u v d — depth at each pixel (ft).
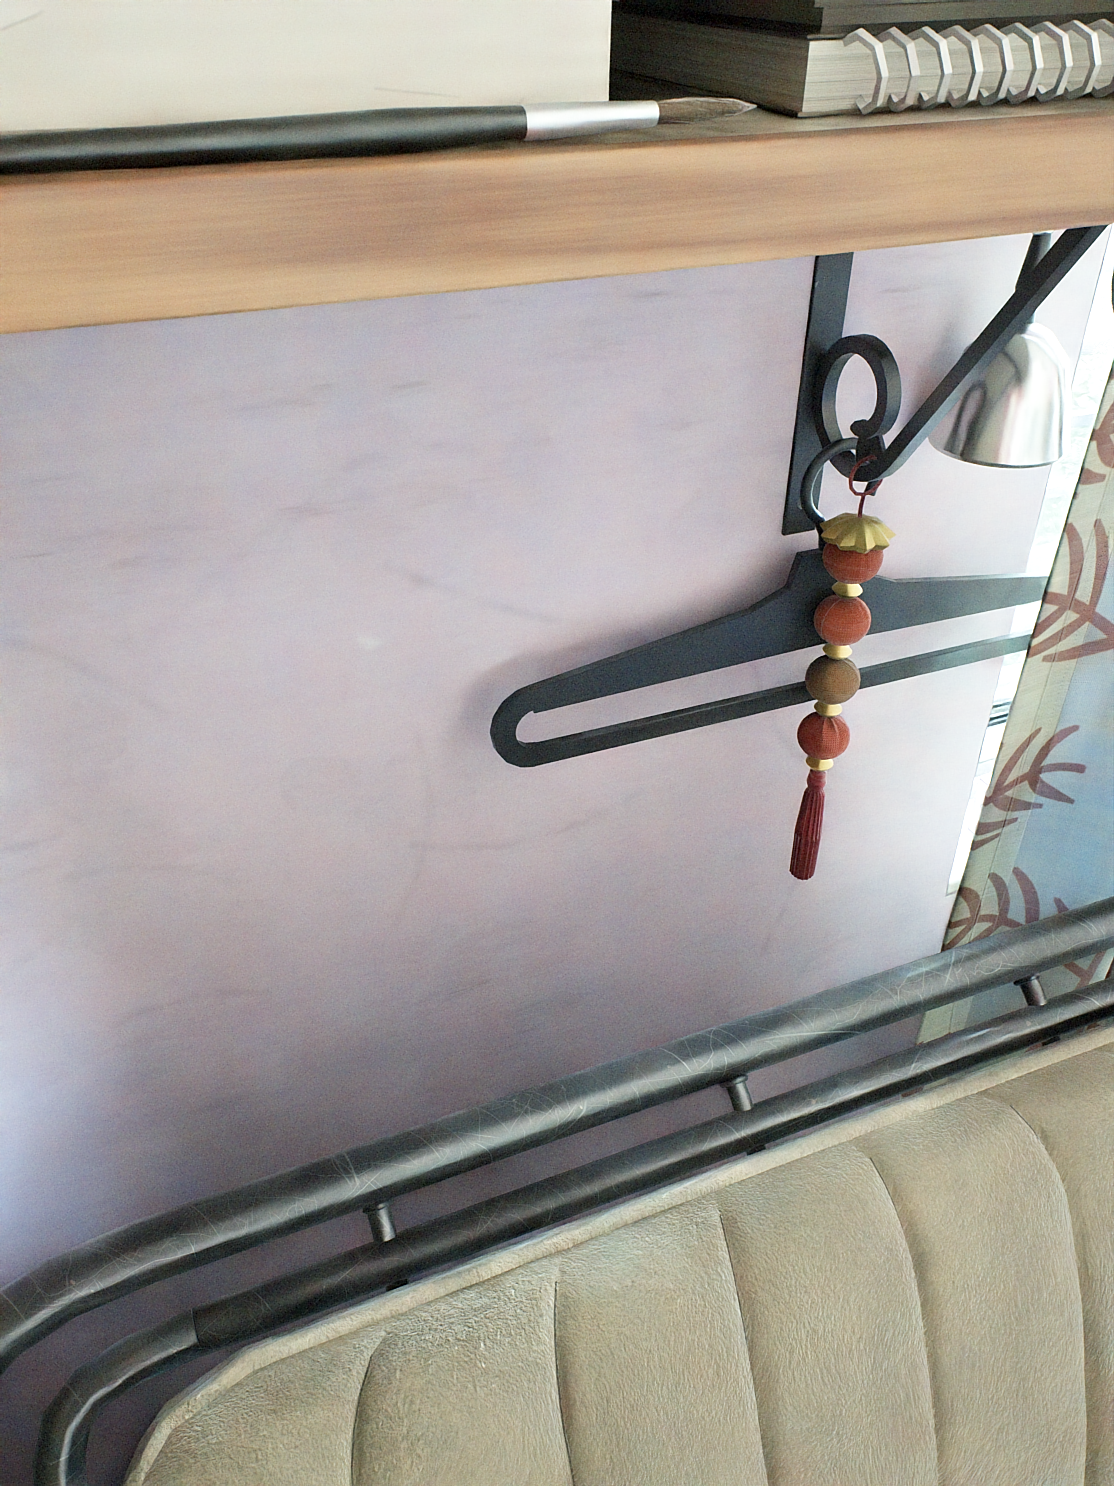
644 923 2.800
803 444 2.266
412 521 2.043
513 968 2.705
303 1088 2.639
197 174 0.653
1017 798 2.712
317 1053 2.601
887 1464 1.820
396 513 2.024
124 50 0.666
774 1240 1.748
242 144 0.671
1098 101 0.929
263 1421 1.518
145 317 0.676
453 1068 2.798
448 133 0.710
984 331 1.788
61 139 0.641
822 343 2.169
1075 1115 1.925
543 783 2.459
